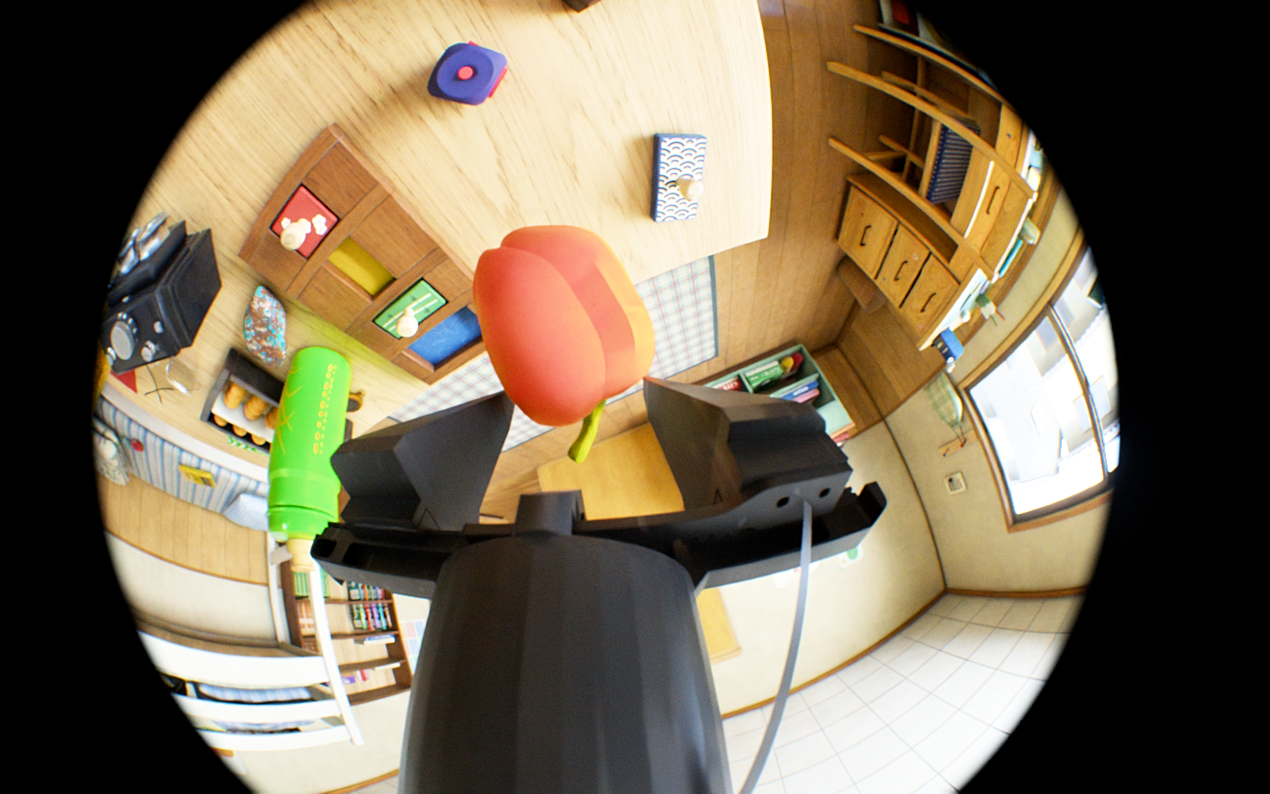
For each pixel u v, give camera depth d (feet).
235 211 0.243
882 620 4.644
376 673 4.986
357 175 0.375
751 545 0.230
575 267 0.321
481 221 0.644
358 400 0.976
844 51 0.964
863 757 1.508
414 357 0.900
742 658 5.579
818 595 5.587
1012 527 1.985
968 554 3.349
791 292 5.118
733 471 0.210
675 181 0.648
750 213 0.817
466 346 0.964
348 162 0.339
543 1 0.197
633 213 0.751
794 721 3.620
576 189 0.647
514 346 0.332
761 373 6.854
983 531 2.908
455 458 0.306
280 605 3.594
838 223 3.667
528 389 0.354
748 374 6.928
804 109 1.928
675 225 0.817
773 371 6.799
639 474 7.941
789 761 2.471
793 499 0.195
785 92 1.759
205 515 2.492
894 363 5.341
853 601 5.182
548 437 7.448
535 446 7.667
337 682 2.401
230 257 0.318
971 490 3.375
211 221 0.197
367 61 0.181
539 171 0.577
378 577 0.207
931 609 3.965
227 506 2.762
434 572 0.225
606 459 8.352
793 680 4.899
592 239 0.328
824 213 3.465
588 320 0.340
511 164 0.540
